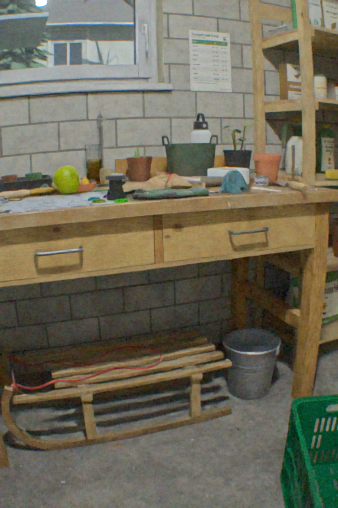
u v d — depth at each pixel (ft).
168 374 4.999
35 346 6.428
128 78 6.300
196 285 7.133
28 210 3.877
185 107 6.419
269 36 6.609
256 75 6.529
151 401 5.824
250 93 6.722
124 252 4.270
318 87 5.782
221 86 6.526
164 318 7.068
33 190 4.857
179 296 7.072
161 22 6.047
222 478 4.254
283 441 4.806
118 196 4.233
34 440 4.587
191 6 6.066
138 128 6.254
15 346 6.316
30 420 5.286
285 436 4.898
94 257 4.178
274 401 5.679
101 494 4.020
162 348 5.690
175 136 6.470
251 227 4.691
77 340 6.643
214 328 7.436
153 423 5.319
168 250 4.422
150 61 6.279
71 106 5.853
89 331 6.679
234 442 4.872
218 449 4.760
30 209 3.928
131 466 4.492
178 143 6.162
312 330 5.337
